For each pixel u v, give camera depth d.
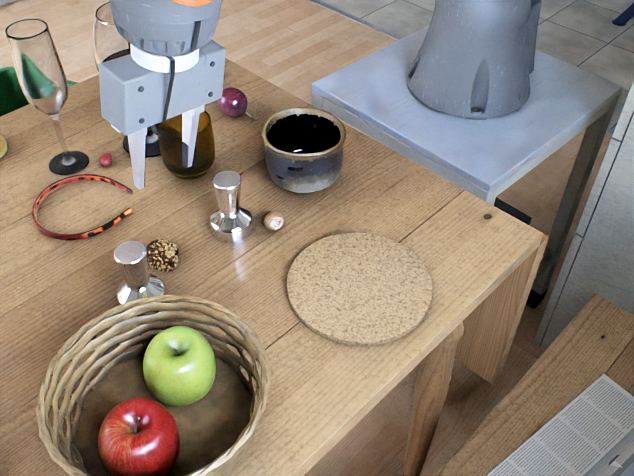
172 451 0.621
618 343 1.142
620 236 1.249
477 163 1.143
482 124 1.226
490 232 0.900
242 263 0.854
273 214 0.883
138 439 0.599
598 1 3.117
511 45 1.181
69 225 0.901
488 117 1.235
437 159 1.163
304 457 0.665
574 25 2.943
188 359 0.661
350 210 0.929
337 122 0.933
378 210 0.929
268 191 0.956
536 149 1.173
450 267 0.853
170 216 0.916
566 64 1.384
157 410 0.621
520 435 1.016
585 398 1.059
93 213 0.919
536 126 1.223
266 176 0.980
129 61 0.647
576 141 2.323
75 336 0.676
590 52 2.772
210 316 0.716
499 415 1.040
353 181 0.974
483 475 0.969
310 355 0.753
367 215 0.922
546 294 1.817
